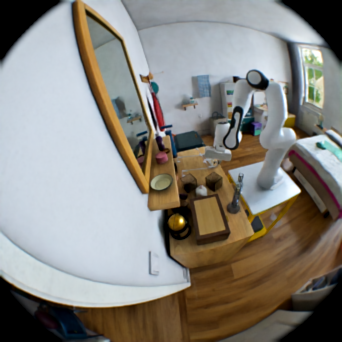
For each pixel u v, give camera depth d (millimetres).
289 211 1125
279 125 423
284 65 1643
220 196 721
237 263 957
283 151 494
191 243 551
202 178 874
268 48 1440
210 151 852
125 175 353
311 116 1734
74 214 140
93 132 229
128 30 661
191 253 526
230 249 608
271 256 847
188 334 419
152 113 1207
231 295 699
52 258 73
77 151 175
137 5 543
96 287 101
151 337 402
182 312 670
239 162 2112
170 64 2052
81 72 174
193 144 1483
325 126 1329
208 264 962
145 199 475
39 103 87
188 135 1704
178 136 1750
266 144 490
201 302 728
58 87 118
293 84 1859
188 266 879
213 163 914
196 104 2499
